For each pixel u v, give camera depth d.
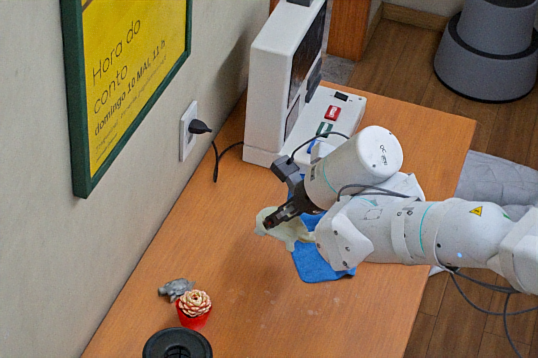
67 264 1.816
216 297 2.141
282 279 2.190
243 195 2.375
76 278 1.877
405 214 1.712
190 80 2.210
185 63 2.145
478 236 1.594
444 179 2.462
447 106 4.173
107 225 1.959
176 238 2.259
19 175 1.532
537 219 1.554
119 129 1.822
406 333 2.104
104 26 1.633
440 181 2.456
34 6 1.431
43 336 1.800
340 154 1.895
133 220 2.099
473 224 1.603
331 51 4.373
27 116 1.504
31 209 1.606
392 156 1.870
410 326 2.118
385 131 1.886
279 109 2.325
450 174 2.477
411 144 2.551
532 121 4.137
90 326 2.024
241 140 2.519
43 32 1.480
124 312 2.095
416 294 2.184
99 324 2.073
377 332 2.100
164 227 2.281
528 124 4.121
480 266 1.626
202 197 2.361
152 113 2.032
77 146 1.673
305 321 2.109
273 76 2.274
